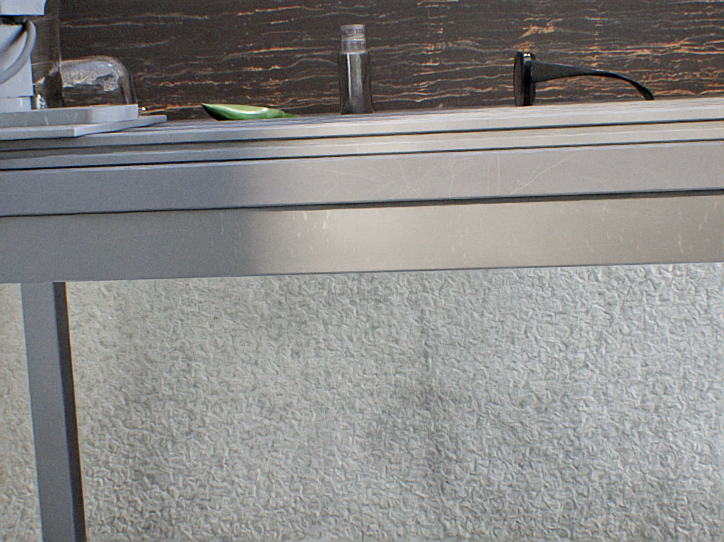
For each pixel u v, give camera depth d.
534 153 0.868
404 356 1.990
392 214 0.897
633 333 1.939
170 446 2.060
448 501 2.012
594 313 1.943
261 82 1.846
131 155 0.919
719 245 0.870
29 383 1.897
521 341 1.963
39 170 0.921
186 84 1.861
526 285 1.951
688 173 0.856
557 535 1.996
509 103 1.802
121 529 2.090
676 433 1.951
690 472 1.956
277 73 1.841
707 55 1.758
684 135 0.865
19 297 2.061
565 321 1.951
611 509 1.979
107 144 0.920
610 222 0.878
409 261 0.900
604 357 1.950
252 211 0.910
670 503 1.966
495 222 0.888
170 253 0.923
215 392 2.038
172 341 2.037
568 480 1.982
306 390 2.018
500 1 1.786
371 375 2.001
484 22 1.792
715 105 0.873
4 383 2.083
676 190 0.860
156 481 2.071
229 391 2.035
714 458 1.948
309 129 0.899
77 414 2.074
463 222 0.891
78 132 0.911
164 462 2.065
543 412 1.973
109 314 2.044
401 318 1.983
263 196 0.898
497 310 1.962
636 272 1.927
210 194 0.903
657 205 0.872
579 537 1.992
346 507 2.035
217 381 2.036
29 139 0.928
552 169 0.868
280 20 1.830
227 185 0.900
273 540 2.058
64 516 1.916
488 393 1.981
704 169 0.855
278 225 0.909
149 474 2.071
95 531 2.096
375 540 2.036
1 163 0.933
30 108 1.017
